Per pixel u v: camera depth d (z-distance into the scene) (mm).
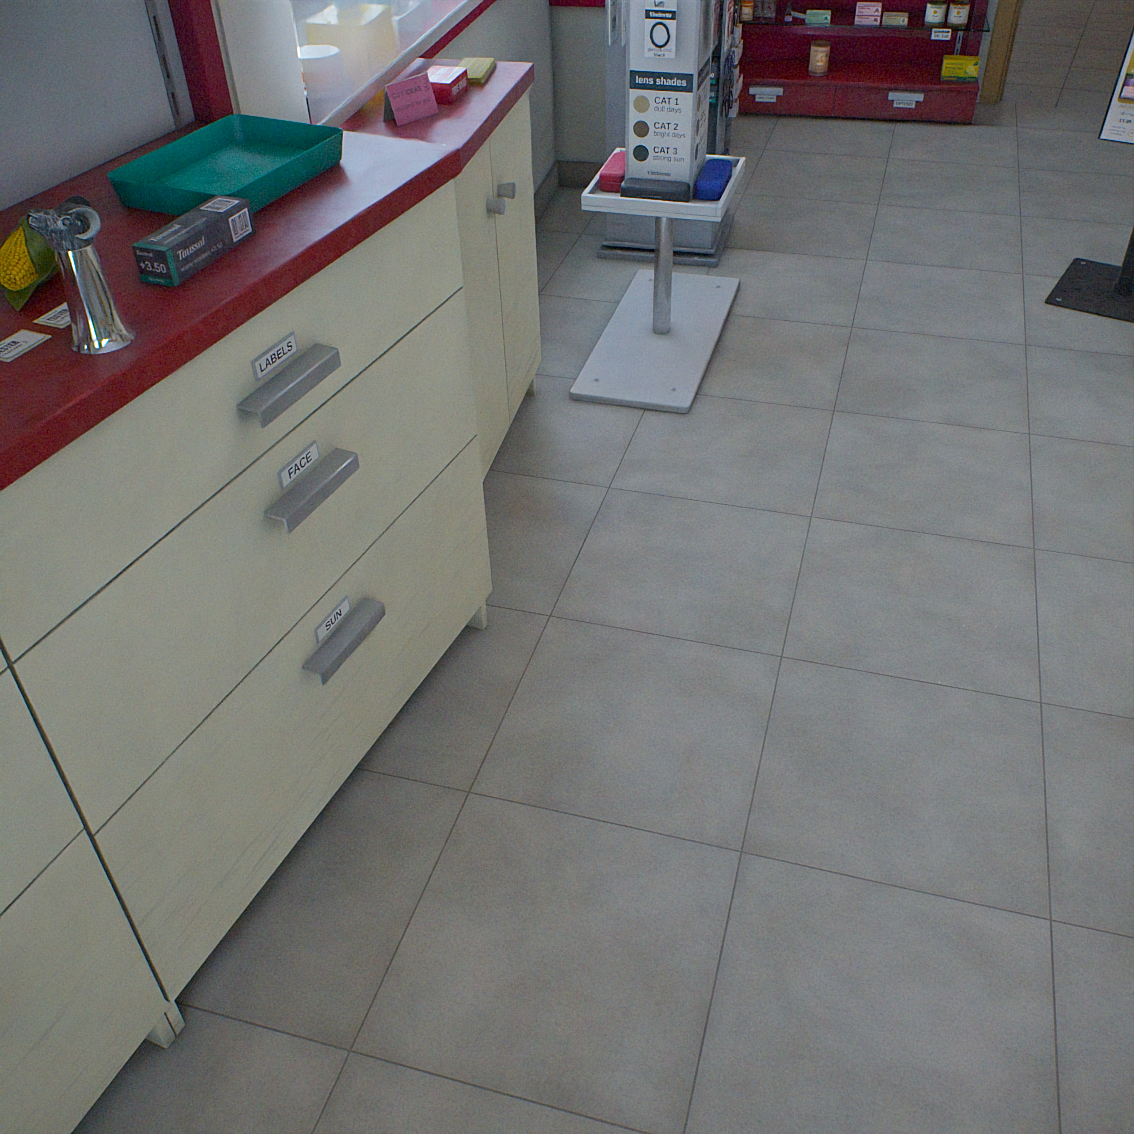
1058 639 2081
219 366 1235
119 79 1527
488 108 2099
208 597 1314
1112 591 2184
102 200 1431
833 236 3536
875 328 3052
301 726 1574
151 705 1268
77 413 1047
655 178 2691
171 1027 1500
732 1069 1461
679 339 2983
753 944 1601
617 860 1716
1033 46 5151
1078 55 5022
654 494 2470
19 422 1013
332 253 1350
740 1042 1489
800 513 2403
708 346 2949
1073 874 1683
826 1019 1512
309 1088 1453
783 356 2943
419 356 1626
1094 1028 1495
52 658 1113
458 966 1583
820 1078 1450
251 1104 1438
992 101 4512
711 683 2008
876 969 1568
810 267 3363
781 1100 1429
